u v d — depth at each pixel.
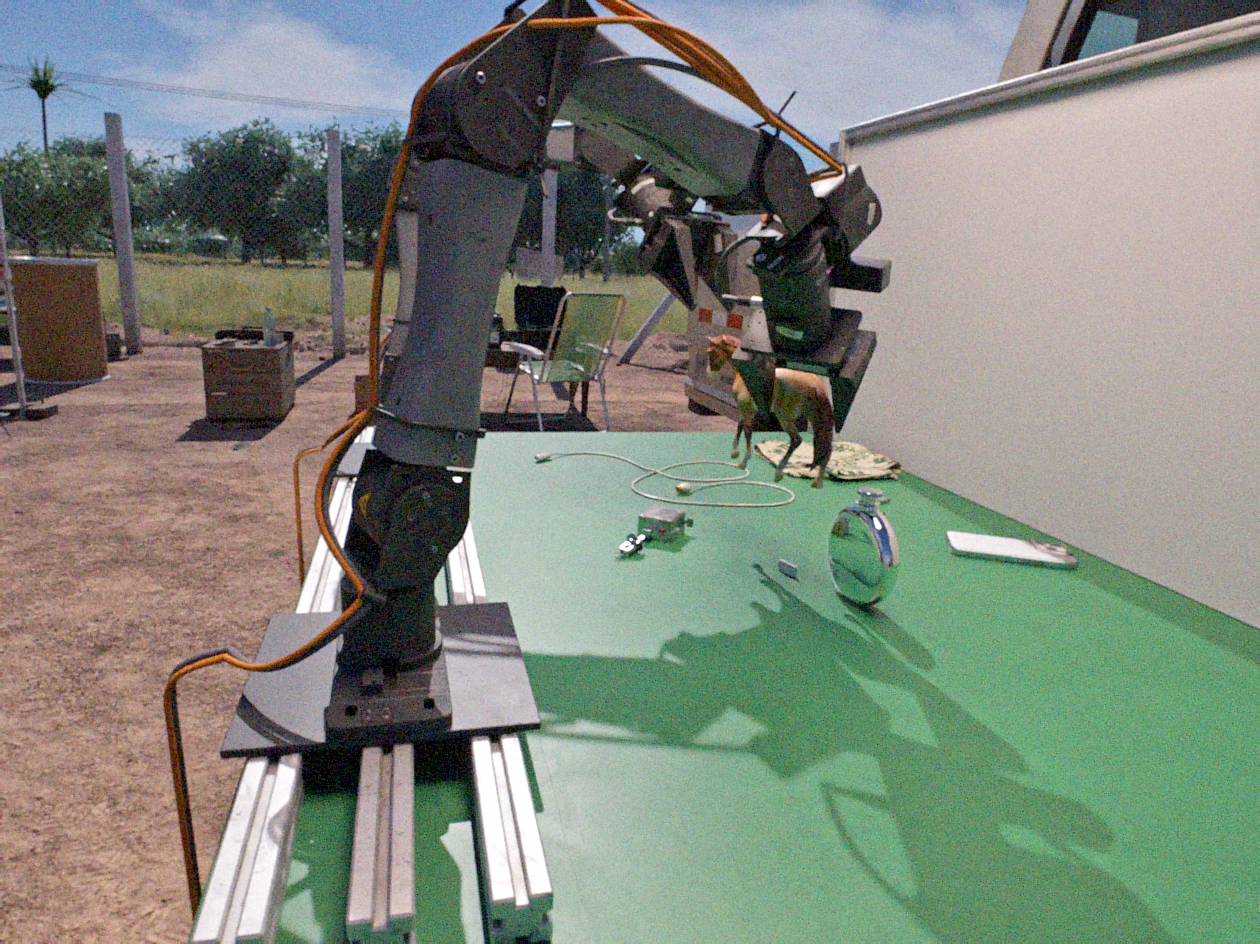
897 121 1.346
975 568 0.921
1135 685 0.660
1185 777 0.533
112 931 1.173
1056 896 0.421
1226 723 0.605
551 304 5.747
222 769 1.574
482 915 0.390
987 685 0.649
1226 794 0.515
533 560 0.870
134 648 2.024
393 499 0.502
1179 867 0.446
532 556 0.881
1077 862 0.447
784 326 0.713
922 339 1.326
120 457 3.826
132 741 1.641
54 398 5.166
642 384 7.256
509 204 0.498
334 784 0.481
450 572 0.747
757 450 1.456
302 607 0.652
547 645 0.677
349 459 1.107
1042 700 0.628
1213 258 0.827
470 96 0.461
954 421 1.250
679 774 0.512
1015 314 1.116
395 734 0.474
